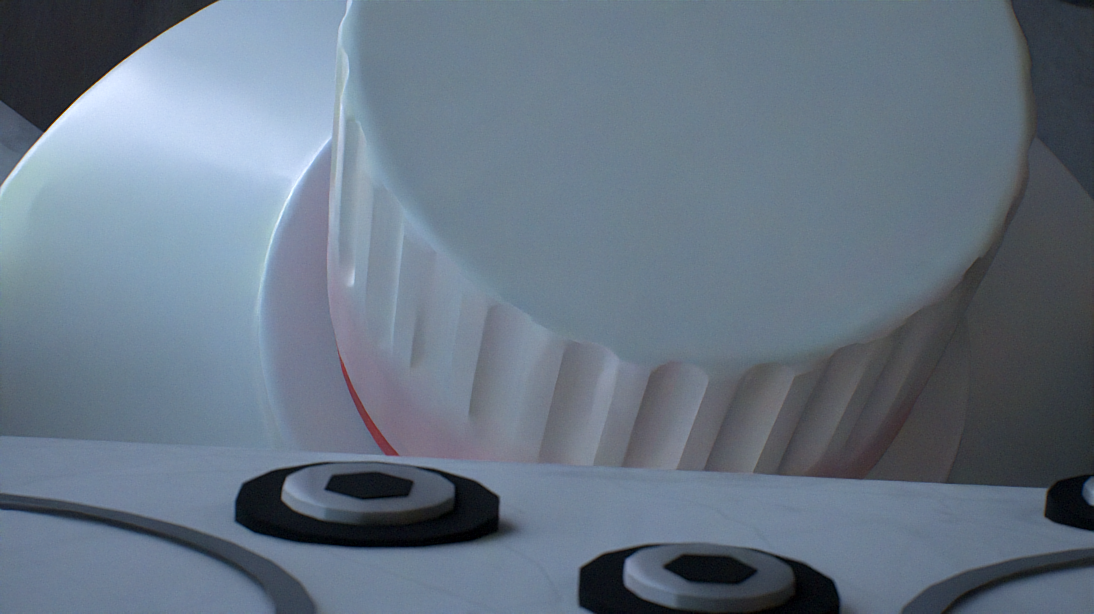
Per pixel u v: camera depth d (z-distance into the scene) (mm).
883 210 101
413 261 100
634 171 101
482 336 100
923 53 105
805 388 99
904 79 104
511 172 100
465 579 52
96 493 60
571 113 102
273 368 122
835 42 105
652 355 97
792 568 52
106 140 145
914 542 59
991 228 101
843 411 104
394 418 114
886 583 54
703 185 101
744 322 98
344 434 121
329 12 149
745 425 102
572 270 98
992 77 105
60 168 145
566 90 102
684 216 100
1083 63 607
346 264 111
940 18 106
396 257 103
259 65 145
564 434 104
